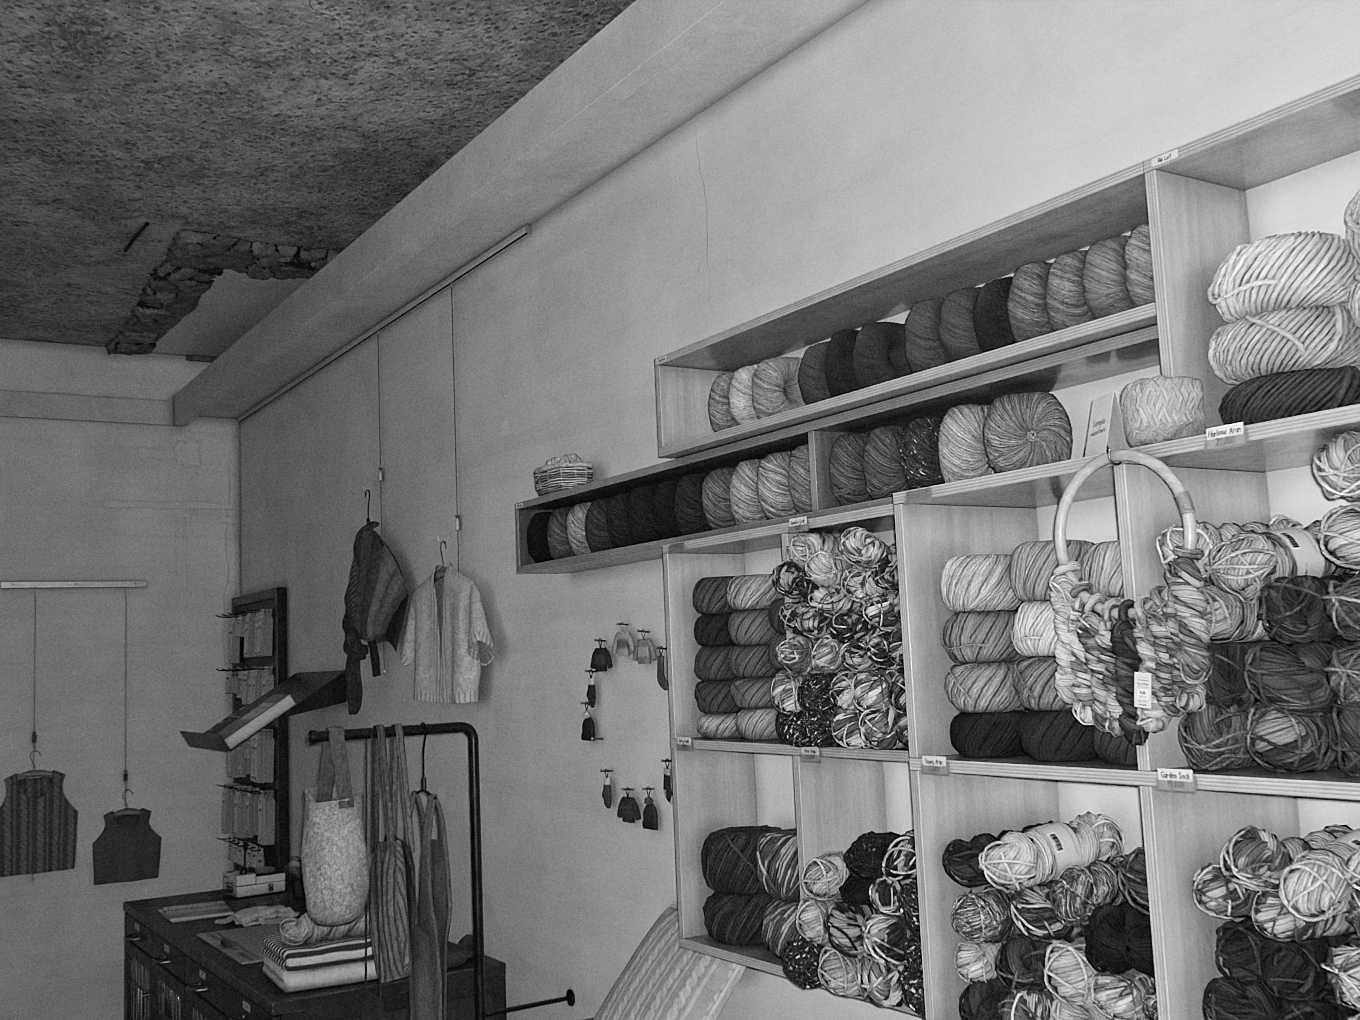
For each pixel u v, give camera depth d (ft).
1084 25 7.096
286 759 18.776
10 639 19.377
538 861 12.227
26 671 19.439
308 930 11.851
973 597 6.498
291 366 18.012
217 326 19.484
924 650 6.734
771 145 9.444
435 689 13.738
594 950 11.311
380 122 12.606
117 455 20.456
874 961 7.032
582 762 11.567
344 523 17.021
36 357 20.009
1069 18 7.183
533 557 11.414
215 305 18.387
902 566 6.749
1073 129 7.142
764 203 9.499
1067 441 6.889
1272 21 6.165
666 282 10.590
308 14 10.487
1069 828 6.544
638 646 10.671
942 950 6.565
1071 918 5.971
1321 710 5.081
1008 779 6.937
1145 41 6.762
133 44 10.856
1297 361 5.467
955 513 6.960
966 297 7.086
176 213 14.819
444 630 13.560
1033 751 6.105
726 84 9.742
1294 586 5.126
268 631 19.094
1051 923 6.162
